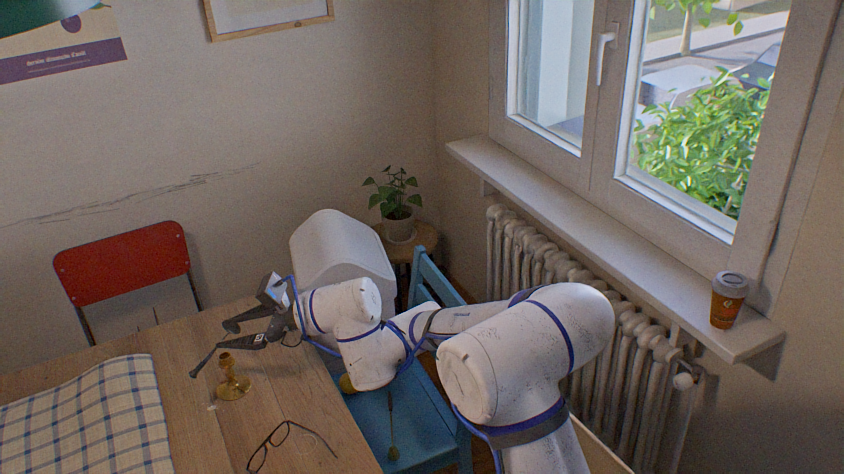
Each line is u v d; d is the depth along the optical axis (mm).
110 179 2253
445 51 2484
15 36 1930
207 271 2593
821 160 1234
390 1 2406
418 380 1984
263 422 1488
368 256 2135
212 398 1561
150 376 1610
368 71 2499
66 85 2055
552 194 1989
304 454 1405
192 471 1385
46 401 1574
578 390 2101
